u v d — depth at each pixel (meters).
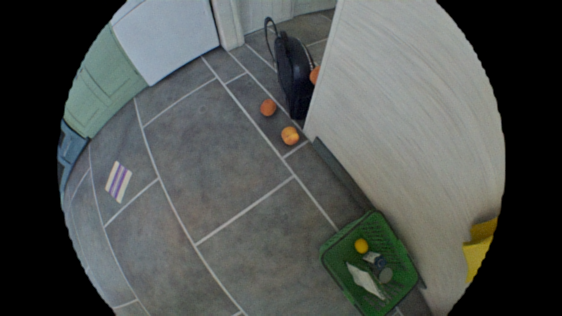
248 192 0.854
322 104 0.651
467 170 0.260
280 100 1.018
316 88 0.618
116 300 0.566
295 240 0.792
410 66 0.276
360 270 0.601
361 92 0.451
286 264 0.757
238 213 0.822
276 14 1.196
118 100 0.906
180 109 0.991
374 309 0.543
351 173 0.771
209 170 0.881
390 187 0.574
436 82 0.243
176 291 0.680
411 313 0.634
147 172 0.865
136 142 0.920
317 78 0.627
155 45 0.786
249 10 1.034
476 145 0.213
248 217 0.819
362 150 0.607
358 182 0.760
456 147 0.271
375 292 0.543
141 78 0.937
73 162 0.771
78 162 0.857
